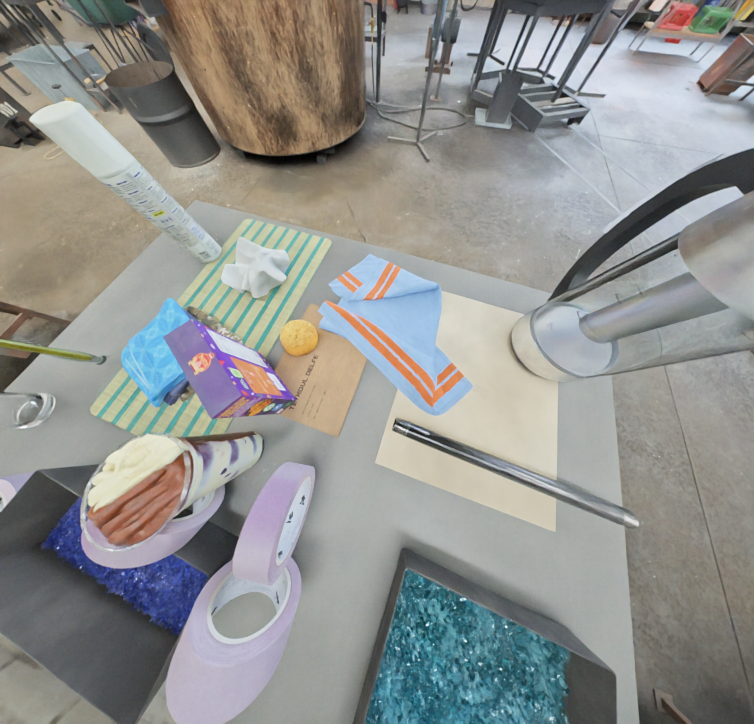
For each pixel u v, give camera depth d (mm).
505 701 186
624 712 187
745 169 139
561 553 231
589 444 274
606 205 1515
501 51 2678
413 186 1578
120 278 375
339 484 256
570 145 1821
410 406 291
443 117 1991
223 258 391
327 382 300
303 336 291
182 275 378
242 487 254
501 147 1797
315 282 372
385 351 310
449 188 1572
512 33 2957
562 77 1957
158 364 284
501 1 1617
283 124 1363
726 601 712
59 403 290
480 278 378
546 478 239
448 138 1845
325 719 185
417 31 2954
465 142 1822
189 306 337
